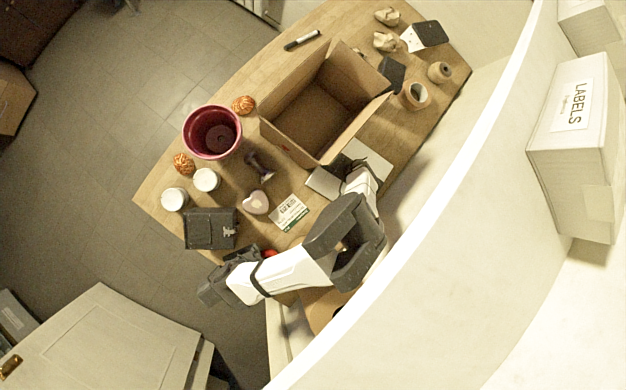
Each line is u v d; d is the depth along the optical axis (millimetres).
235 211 603
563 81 148
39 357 456
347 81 543
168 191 540
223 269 400
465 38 700
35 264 1069
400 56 712
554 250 187
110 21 1057
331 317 358
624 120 113
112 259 1281
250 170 639
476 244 148
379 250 320
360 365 135
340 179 682
